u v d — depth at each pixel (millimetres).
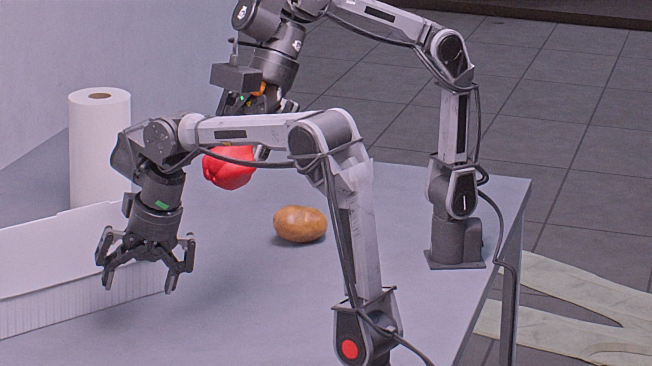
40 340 2186
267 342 2215
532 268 4640
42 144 3056
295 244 2594
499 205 2832
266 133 1978
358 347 1930
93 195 2627
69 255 2229
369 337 1929
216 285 2408
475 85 2458
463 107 2467
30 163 2939
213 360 2150
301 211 2580
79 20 3373
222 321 2278
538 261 4700
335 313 1945
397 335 1955
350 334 1934
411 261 2544
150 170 2118
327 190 1894
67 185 2828
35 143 3219
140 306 2317
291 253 2553
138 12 3694
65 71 3328
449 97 2463
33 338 2192
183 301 2342
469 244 2530
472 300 2398
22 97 3141
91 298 2277
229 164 2178
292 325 2276
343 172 1909
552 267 4658
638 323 4277
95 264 2264
